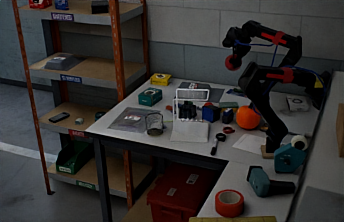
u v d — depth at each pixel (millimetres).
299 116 2230
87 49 2962
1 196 3187
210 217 1544
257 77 1696
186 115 2222
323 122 1023
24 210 3033
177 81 2709
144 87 2639
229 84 2627
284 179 1740
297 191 788
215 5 2463
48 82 4888
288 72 1734
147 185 3231
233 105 2289
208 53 2601
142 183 2978
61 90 3161
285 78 1742
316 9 2248
